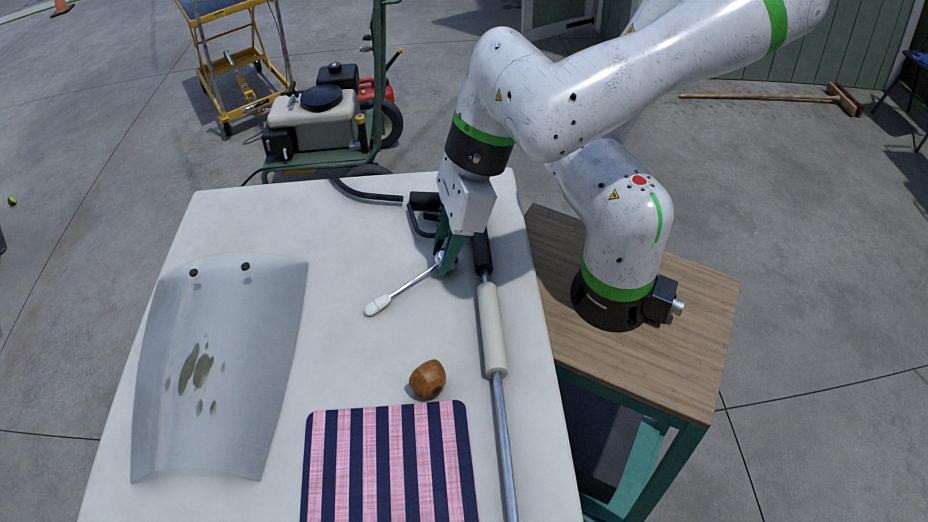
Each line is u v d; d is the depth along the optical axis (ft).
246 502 2.175
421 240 3.296
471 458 2.311
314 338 2.806
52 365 5.580
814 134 8.504
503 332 2.795
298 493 2.211
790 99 9.384
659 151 8.104
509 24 11.709
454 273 3.097
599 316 2.965
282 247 3.299
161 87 10.543
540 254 3.434
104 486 2.187
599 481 3.804
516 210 3.458
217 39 12.154
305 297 3.007
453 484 2.229
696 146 8.198
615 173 2.651
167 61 11.524
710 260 6.440
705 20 1.971
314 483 2.240
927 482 4.056
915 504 3.932
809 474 4.384
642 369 2.799
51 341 5.838
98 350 5.750
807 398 4.966
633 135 8.425
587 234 2.847
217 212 3.570
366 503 2.176
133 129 9.366
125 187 8.039
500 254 3.189
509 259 3.158
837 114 9.046
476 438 2.384
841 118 8.943
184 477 2.247
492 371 2.543
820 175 7.648
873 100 9.556
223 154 8.495
